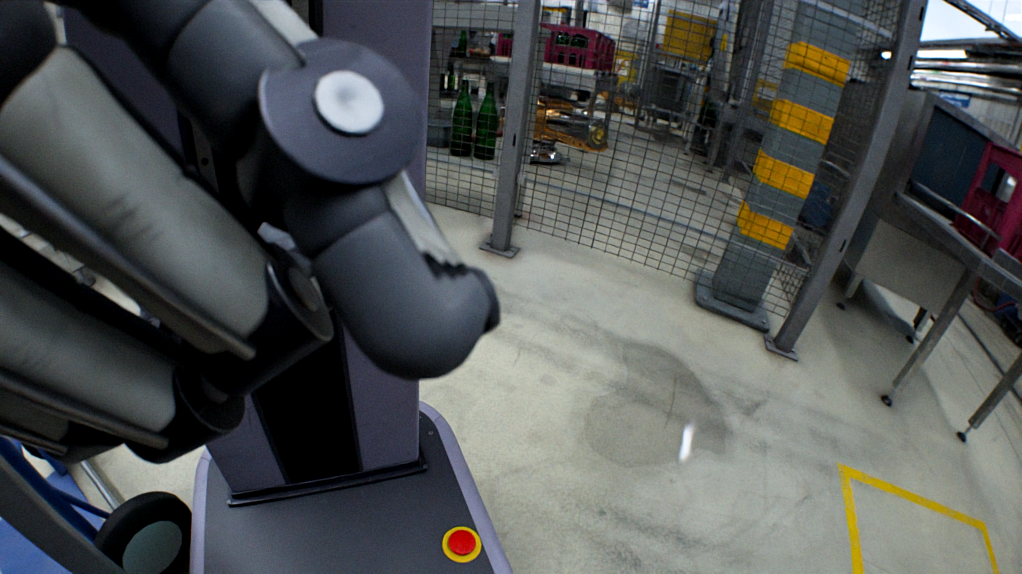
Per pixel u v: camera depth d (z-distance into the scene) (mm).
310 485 514
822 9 727
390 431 497
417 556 462
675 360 1162
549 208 2045
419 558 460
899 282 1293
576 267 1565
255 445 442
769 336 1286
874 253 1319
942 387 1109
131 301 1236
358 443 491
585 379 1080
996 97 1919
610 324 1284
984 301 2173
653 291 1471
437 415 644
